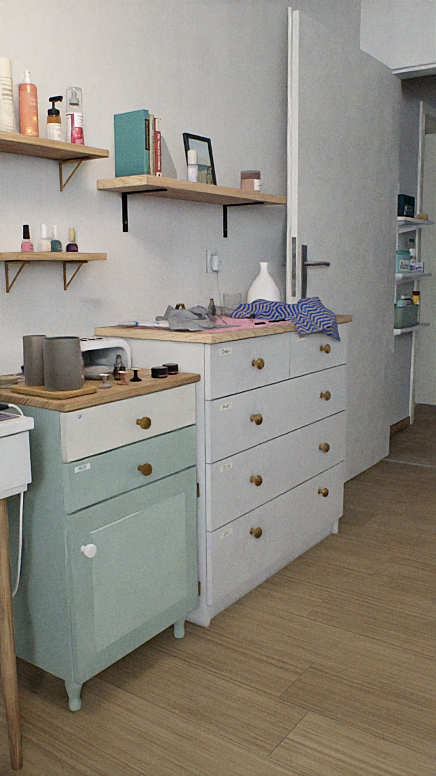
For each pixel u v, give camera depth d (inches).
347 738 59.23
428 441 161.23
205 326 76.05
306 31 102.50
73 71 75.91
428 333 201.85
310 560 96.24
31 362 60.67
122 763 56.38
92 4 77.13
